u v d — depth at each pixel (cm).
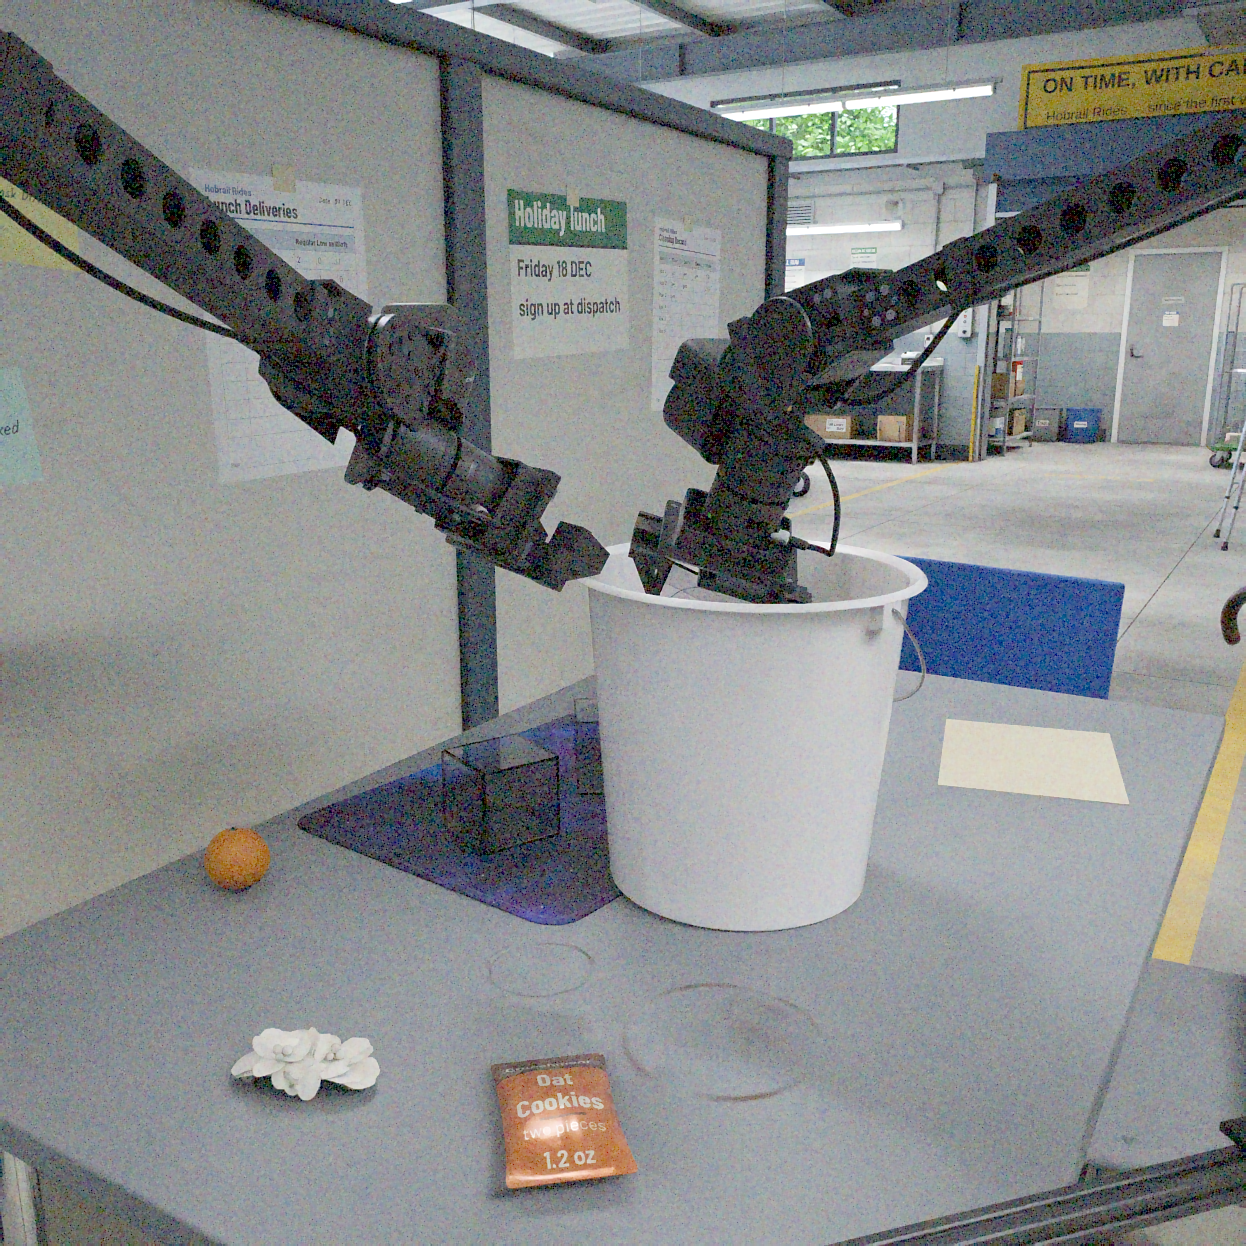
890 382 1157.0
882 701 89.2
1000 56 1053.2
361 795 116.7
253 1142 66.8
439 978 83.8
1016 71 1049.0
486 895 95.8
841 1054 74.9
